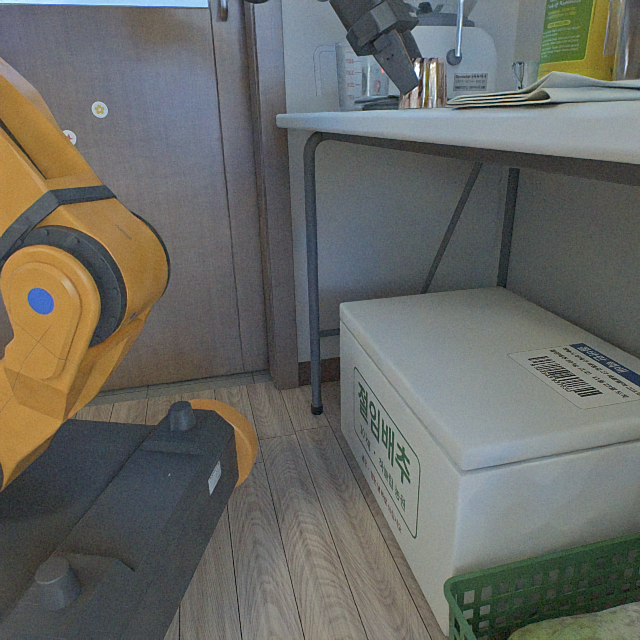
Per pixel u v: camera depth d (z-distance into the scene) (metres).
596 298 1.095
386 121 0.521
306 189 1.111
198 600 0.822
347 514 0.991
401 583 0.843
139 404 1.390
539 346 0.893
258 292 1.451
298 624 0.779
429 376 0.803
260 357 1.526
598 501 0.721
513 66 0.557
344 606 0.806
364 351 0.988
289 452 1.177
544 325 0.979
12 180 0.543
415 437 0.773
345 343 1.112
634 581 0.758
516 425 0.674
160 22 1.163
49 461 0.891
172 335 1.435
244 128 1.286
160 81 1.205
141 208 1.295
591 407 0.709
